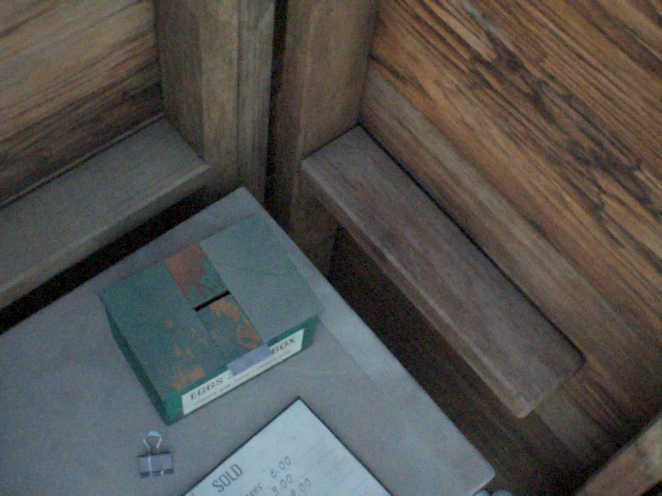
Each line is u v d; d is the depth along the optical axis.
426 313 1.114
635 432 1.081
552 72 0.867
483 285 1.106
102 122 1.113
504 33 0.896
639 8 0.749
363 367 1.090
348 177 1.160
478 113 0.995
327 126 1.153
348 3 0.981
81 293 1.104
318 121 1.128
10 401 1.039
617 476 0.967
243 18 0.982
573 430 1.189
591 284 0.998
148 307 0.998
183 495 1.003
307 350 1.094
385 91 1.116
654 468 0.904
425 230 1.134
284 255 1.040
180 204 1.320
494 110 0.967
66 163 1.126
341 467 1.019
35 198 1.112
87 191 1.121
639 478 0.935
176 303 1.003
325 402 1.067
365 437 1.052
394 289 1.385
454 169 1.088
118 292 1.003
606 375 1.067
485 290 1.103
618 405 1.079
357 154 1.176
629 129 0.828
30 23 0.925
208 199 1.219
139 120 1.158
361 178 1.161
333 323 1.112
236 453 1.017
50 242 1.087
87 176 1.131
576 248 0.985
